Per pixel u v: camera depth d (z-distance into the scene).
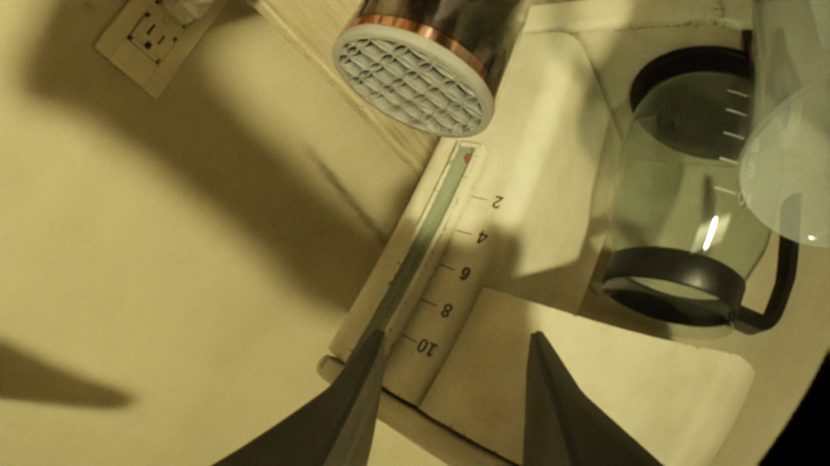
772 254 0.262
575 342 0.176
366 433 0.089
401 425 0.209
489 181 0.276
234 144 0.445
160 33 0.394
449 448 0.182
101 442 0.371
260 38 0.457
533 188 0.262
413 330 0.246
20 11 0.337
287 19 0.430
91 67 0.370
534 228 0.264
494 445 0.168
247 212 0.456
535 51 0.311
